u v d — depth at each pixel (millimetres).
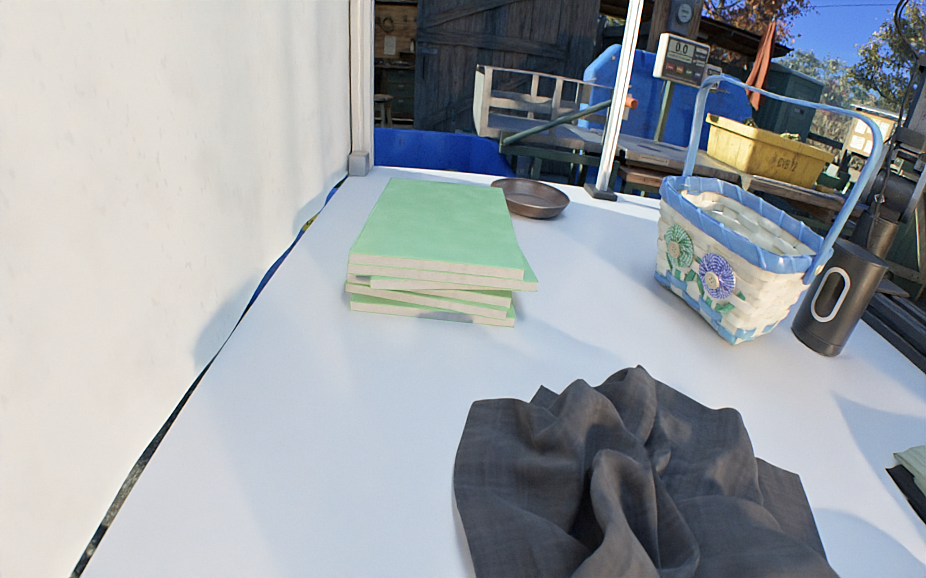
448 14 3658
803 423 279
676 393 303
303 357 307
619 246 553
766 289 308
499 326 364
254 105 345
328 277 411
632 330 377
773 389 315
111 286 185
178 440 228
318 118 518
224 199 299
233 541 184
